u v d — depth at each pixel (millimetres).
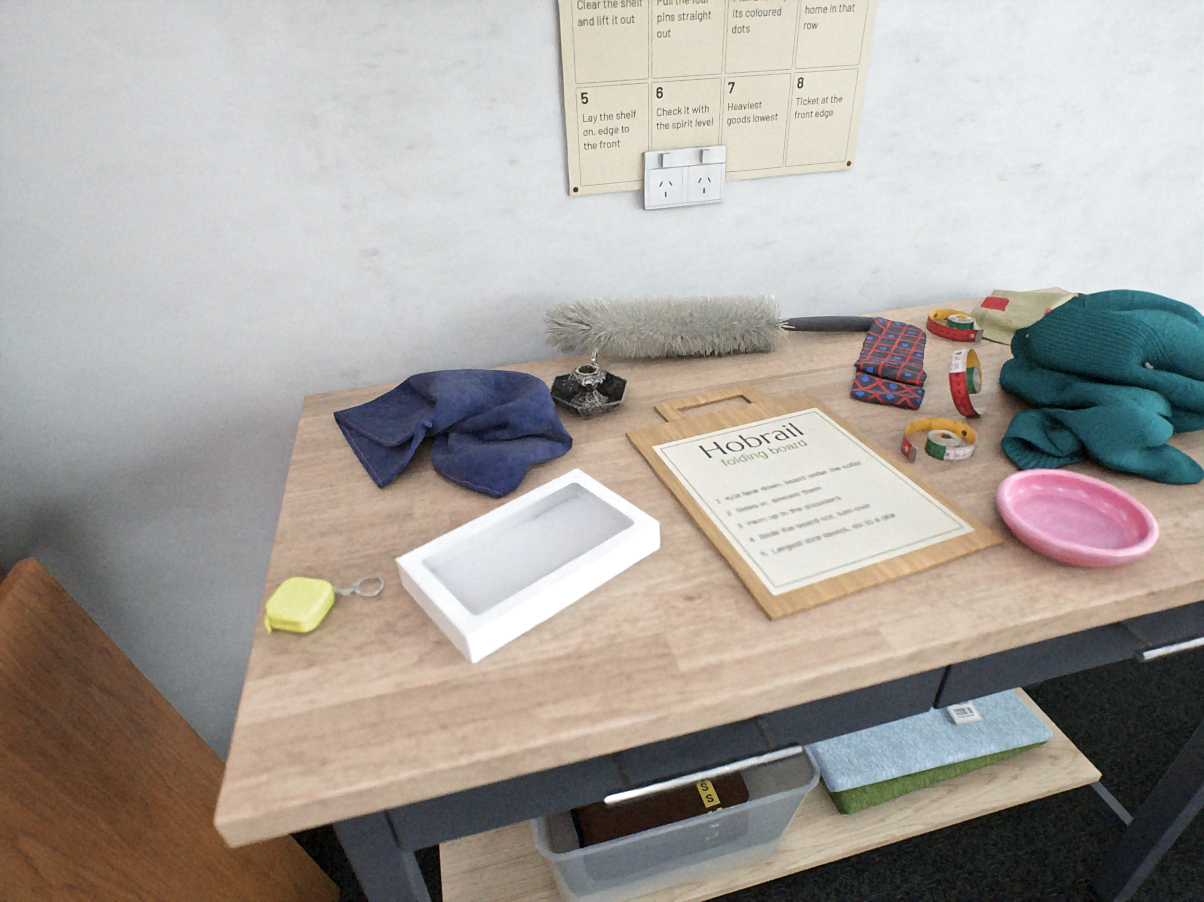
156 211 816
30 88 730
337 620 583
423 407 867
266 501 1055
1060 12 959
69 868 690
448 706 507
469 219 911
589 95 863
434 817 569
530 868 1084
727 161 950
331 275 905
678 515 683
